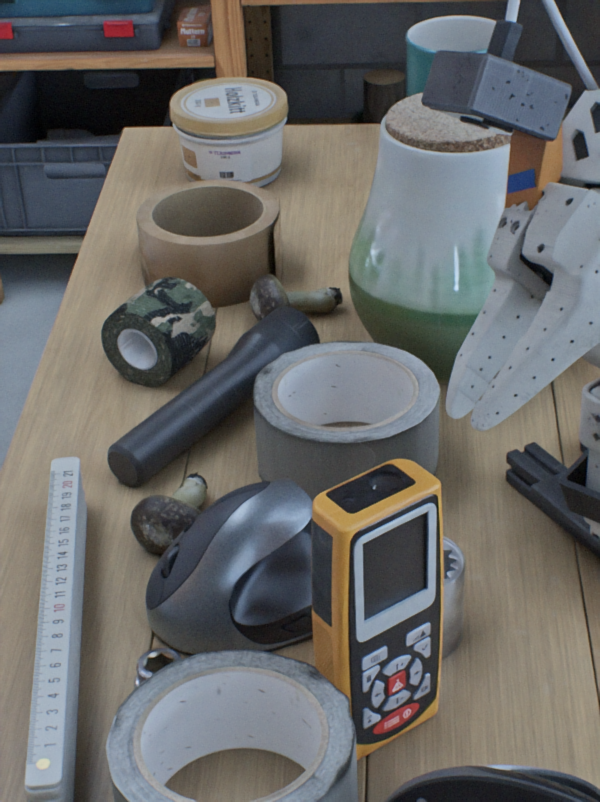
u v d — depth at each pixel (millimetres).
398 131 871
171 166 1212
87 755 697
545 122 596
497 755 688
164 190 1068
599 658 737
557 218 594
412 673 678
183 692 666
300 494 738
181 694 666
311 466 822
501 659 739
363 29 2840
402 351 882
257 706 680
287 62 2882
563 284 585
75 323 1016
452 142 854
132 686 732
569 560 798
